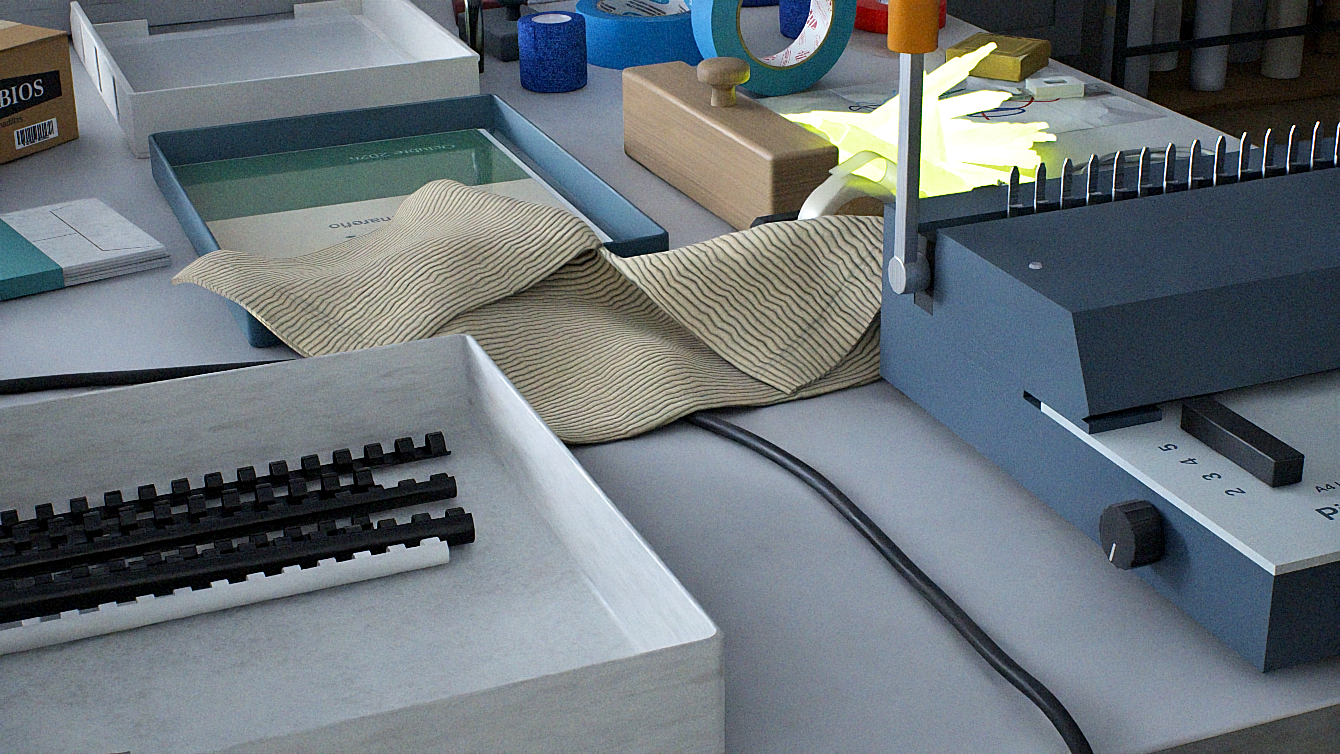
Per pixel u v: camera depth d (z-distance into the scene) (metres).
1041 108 1.453
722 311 1.023
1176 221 0.927
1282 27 4.786
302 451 0.934
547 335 1.031
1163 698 0.744
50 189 1.315
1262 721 0.732
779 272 1.015
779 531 0.868
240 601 0.802
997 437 0.900
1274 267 0.871
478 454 0.935
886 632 0.790
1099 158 1.323
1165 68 4.909
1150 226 0.922
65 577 0.799
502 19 1.631
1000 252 0.893
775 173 1.162
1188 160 1.021
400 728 0.655
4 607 0.789
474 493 0.898
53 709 0.743
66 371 1.039
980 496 0.895
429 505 0.888
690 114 1.251
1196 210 0.941
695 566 0.841
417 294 1.039
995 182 1.266
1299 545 0.741
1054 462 0.858
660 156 1.306
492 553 0.847
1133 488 0.805
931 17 0.882
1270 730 0.734
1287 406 0.852
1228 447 0.804
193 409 0.907
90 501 0.897
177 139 1.328
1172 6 4.852
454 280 1.052
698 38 1.472
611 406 0.975
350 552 0.830
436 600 0.812
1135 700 0.743
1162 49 4.542
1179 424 0.837
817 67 1.498
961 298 0.910
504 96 1.503
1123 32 4.481
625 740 0.690
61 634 0.778
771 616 0.802
